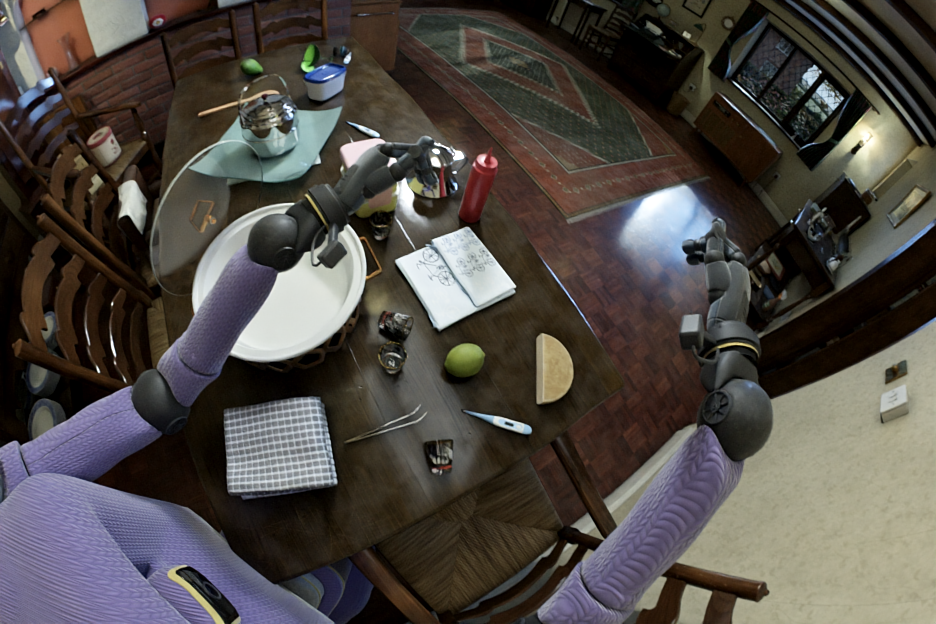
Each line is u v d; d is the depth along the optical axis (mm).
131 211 669
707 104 2919
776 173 2820
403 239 732
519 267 762
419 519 498
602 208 2114
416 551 711
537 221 1914
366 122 901
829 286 1282
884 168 1468
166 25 959
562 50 3658
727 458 200
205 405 494
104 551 136
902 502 178
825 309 1242
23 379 694
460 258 723
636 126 2936
